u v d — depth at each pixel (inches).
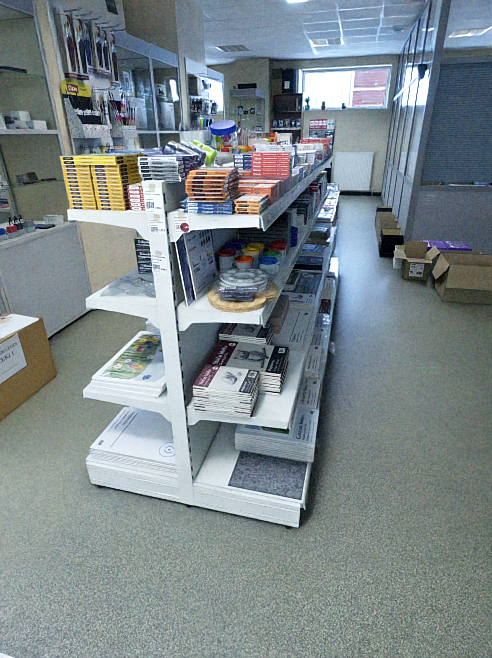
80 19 115.53
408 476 71.58
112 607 52.41
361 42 291.07
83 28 118.91
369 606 52.06
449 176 179.39
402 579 55.14
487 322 128.45
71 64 114.43
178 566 57.26
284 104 373.66
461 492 68.25
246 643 48.48
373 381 99.01
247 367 59.43
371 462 74.75
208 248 56.65
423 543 59.91
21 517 65.03
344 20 232.90
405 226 192.77
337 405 90.51
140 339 72.55
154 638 49.11
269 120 371.72
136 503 67.18
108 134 130.32
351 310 138.70
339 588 54.17
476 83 162.73
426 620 50.47
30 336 93.22
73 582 55.42
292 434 67.77
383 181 376.70
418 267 164.07
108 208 47.46
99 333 125.37
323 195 136.71
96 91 127.48
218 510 64.61
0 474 73.41
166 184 44.78
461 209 182.46
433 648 47.73
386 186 336.13
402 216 212.11
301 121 364.32
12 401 89.88
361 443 79.35
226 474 65.26
